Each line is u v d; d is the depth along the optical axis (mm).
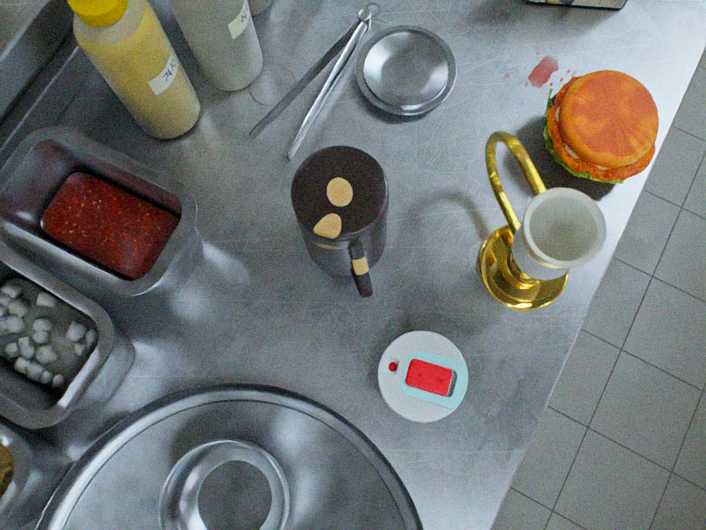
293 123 641
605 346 1419
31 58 523
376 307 587
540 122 637
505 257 578
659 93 644
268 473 537
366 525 533
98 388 527
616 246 601
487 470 546
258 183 623
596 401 1386
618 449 1358
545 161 625
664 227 1493
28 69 526
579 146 561
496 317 583
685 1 673
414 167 625
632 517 1320
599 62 655
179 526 517
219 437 554
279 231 609
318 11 677
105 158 524
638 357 1411
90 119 646
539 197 480
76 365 537
